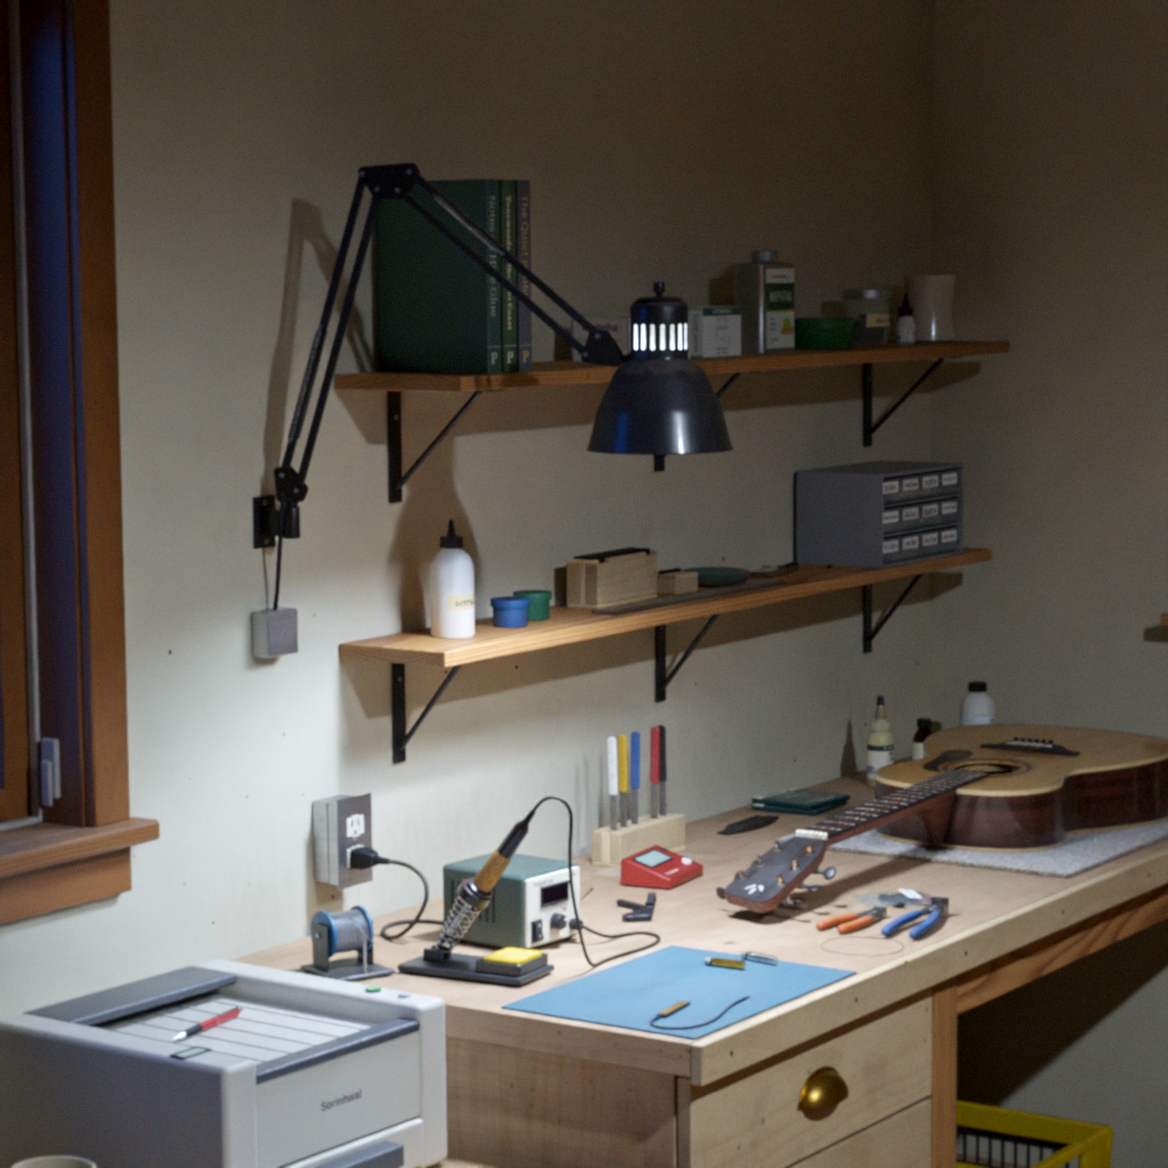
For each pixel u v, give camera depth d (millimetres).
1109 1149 4492
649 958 3649
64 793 3478
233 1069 3080
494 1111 3463
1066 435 5000
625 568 4228
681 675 4520
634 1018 3364
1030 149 4987
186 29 3539
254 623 3689
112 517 3457
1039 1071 5142
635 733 4245
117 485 3461
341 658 3844
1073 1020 5097
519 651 3873
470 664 4076
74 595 3439
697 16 4456
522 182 3796
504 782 4156
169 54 3517
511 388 3778
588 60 4228
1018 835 4243
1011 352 5042
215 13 3579
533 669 4199
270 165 3677
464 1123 3489
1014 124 4999
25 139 3413
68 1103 3209
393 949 3721
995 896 3996
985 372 5072
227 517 3647
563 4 4171
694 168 4473
